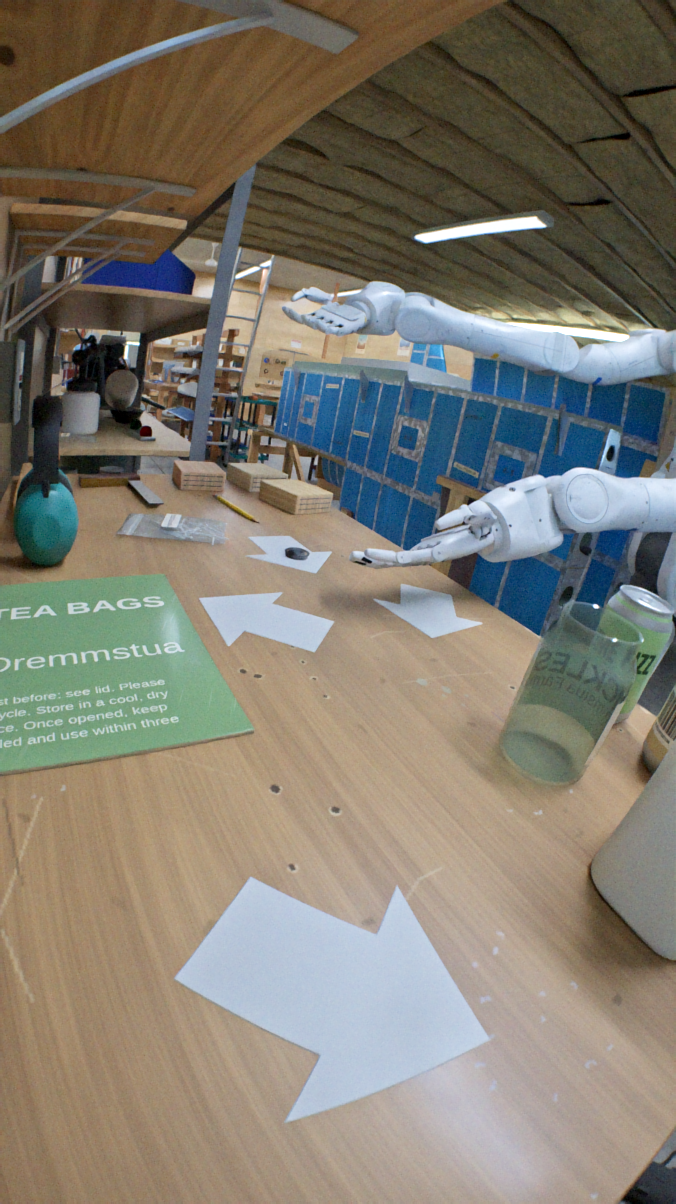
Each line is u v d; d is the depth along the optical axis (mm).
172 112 229
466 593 652
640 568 866
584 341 4970
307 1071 137
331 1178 95
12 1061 105
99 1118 98
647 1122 107
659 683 2567
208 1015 151
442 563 2227
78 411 1046
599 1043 150
